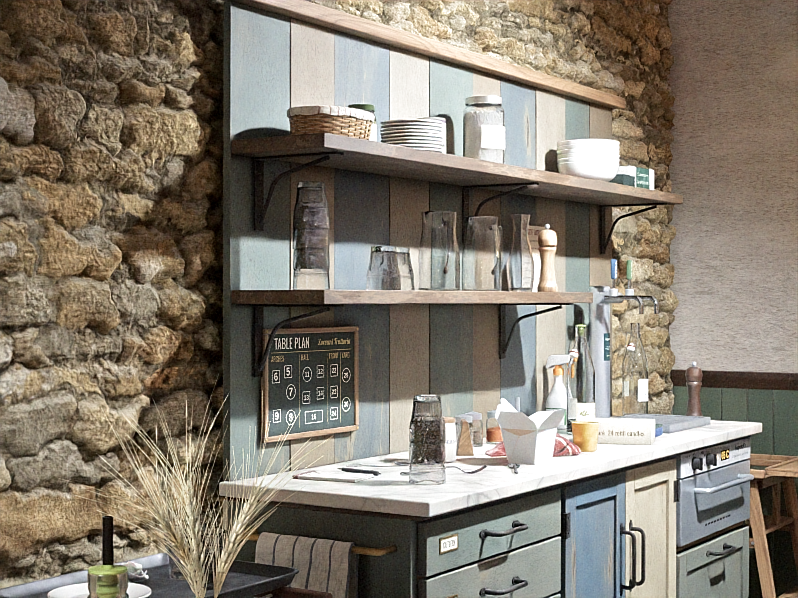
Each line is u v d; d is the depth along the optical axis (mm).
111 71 2717
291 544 2732
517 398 3795
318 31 3174
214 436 2961
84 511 2642
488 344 3856
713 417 5103
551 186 3742
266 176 3015
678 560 3792
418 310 3544
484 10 3966
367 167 3207
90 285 2640
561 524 3184
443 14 3796
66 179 2616
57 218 2598
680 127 5186
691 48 5162
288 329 3054
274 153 2899
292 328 3067
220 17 2989
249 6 2965
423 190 3565
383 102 3407
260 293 2864
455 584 2760
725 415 5077
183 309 2863
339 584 2664
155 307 2815
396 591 2677
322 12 3125
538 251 4103
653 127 5074
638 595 3567
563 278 4254
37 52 2547
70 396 2607
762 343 5011
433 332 3602
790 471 4377
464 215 3726
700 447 3846
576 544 3252
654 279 5065
